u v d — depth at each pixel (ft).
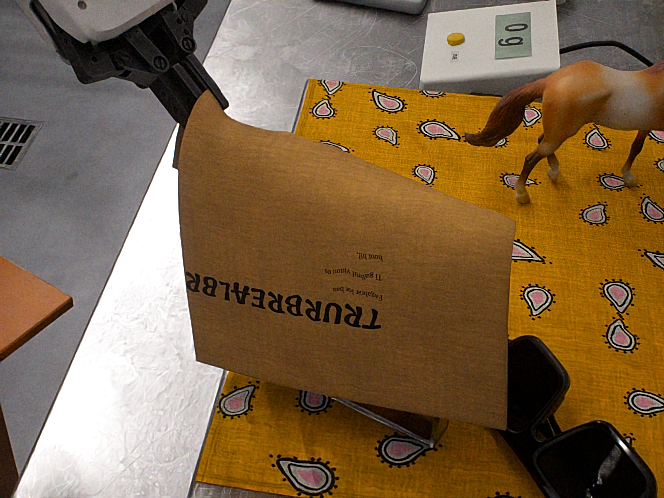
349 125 3.208
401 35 4.152
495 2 4.407
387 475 2.210
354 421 2.317
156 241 3.127
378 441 2.278
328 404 2.351
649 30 4.284
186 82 2.064
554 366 2.282
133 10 1.992
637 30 4.279
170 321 2.873
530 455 2.197
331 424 2.308
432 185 2.995
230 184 2.030
